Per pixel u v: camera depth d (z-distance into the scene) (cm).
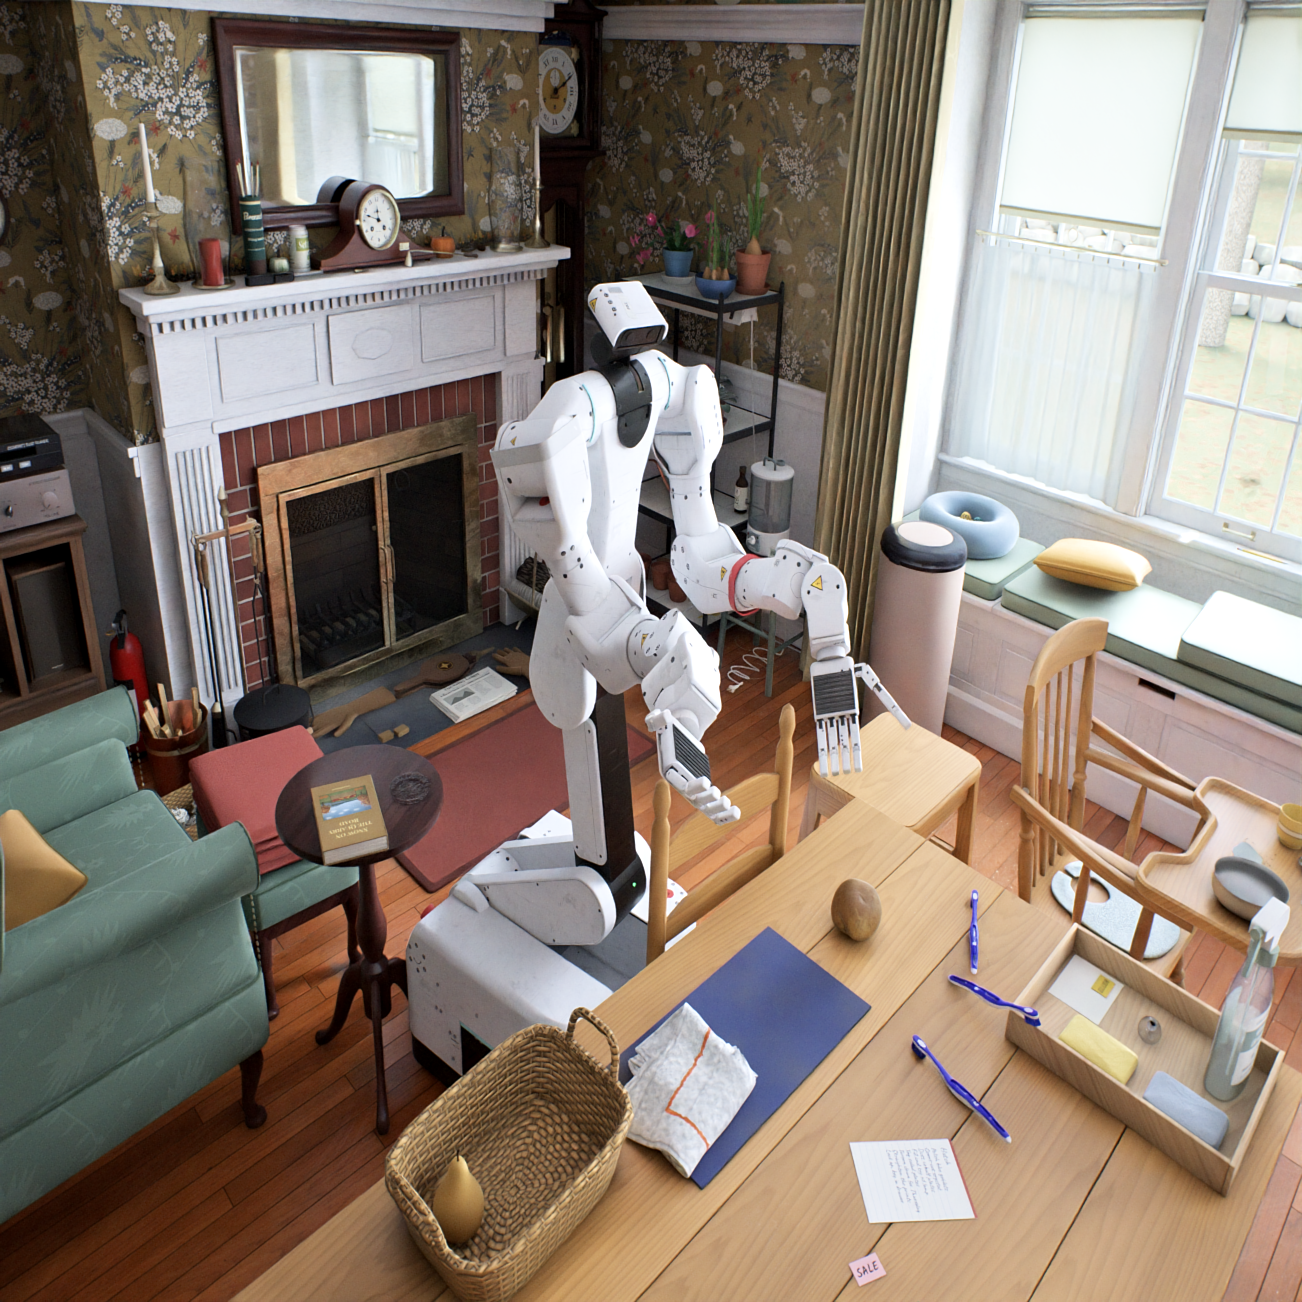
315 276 322.5
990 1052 150.3
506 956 218.8
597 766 203.9
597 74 449.2
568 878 212.0
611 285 175.1
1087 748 219.9
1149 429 360.3
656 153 432.9
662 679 143.6
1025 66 368.4
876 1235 125.8
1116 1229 127.5
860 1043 151.0
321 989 263.9
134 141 289.1
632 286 177.7
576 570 172.6
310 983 265.4
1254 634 314.3
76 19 271.5
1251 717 300.5
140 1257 203.2
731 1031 151.4
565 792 338.3
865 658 380.7
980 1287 120.7
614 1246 123.4
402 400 375.6
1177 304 345.0
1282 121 313.6
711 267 423.6
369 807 211.3
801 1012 154.9
